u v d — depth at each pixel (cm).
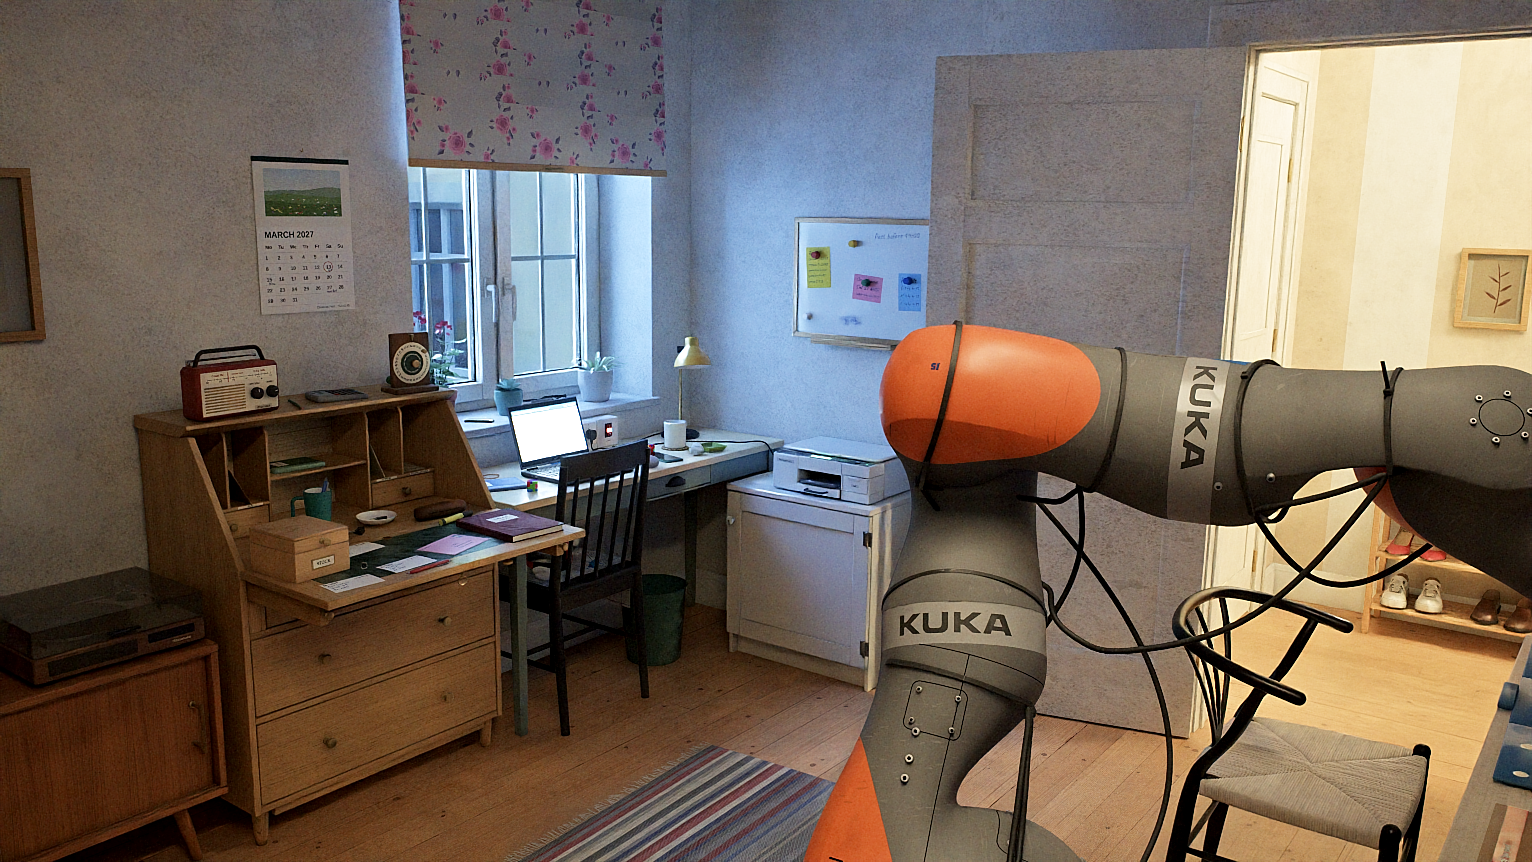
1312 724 390.6
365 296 362.9
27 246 284.6
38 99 285.2
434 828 318.0
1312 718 395.3
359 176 356.3
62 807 270.9
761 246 458.0
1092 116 358.1
